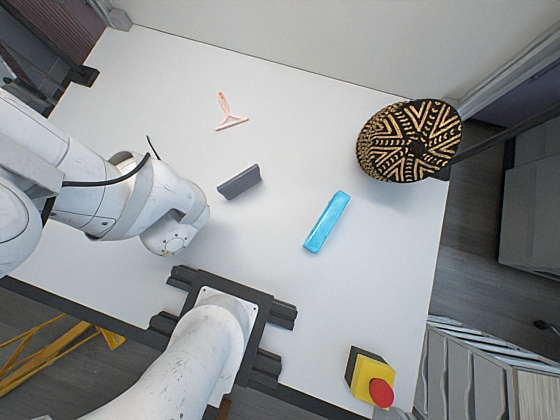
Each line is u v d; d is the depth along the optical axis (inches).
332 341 16.21
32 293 17.25
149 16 21.73
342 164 19.44
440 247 51.96
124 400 5.82
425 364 39.32
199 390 7.33
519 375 23.64
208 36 21.70
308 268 17.42
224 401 44.31
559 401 23.07
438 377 33.66
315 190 18.91
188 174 19.33
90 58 22.32
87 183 6.40
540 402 23.06
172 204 9.93
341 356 15.98
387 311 16.65
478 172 56.23
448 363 32.33
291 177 19.20
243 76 21.68
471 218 53.50
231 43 21.59
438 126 12.09
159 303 16.90
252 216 18.42
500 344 34.81
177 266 16.33
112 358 47.10
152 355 47.17
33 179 5.05
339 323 16.49
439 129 12.20
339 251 17.71
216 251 17.78
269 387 15.67
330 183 19.04
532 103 47.69
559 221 40.59
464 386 29.31
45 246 17.98
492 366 26.28
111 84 21.58
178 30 22.21
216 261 17.60
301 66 21.47
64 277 17.40
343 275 17.28
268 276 17.30
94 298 17.02
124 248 17.89
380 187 18.93
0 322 48.91
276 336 16.32
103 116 20.75
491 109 52.15
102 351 47.42
